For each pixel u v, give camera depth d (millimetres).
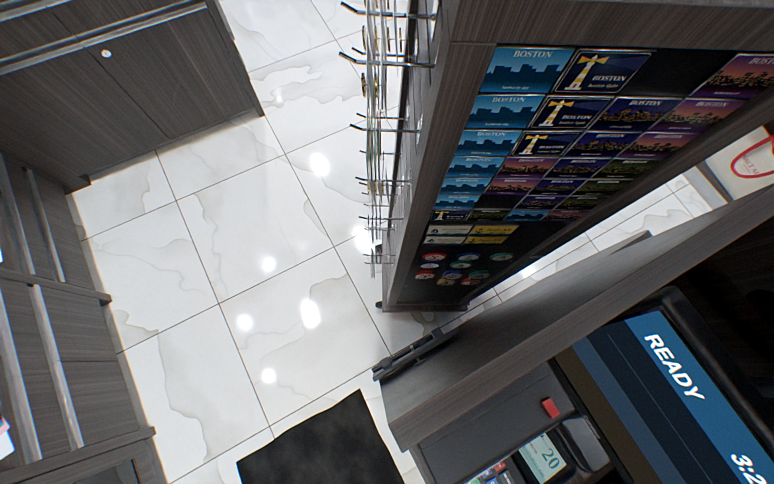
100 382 1361
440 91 304
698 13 238
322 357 1650
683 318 447
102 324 1531
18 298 1198
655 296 466
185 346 1634
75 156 1661
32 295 1279
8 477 912
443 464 400
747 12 238
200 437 1526
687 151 404
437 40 373
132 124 1664
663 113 350
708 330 451
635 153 419
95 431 1231
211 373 1605
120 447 1325
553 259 1855
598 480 706
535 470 702
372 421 1575
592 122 365
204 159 1927
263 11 2264
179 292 1706
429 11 428
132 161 1901
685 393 470
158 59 1467
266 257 1780
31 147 1523
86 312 1474
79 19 1221
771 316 451
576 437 704
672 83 316
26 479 958
